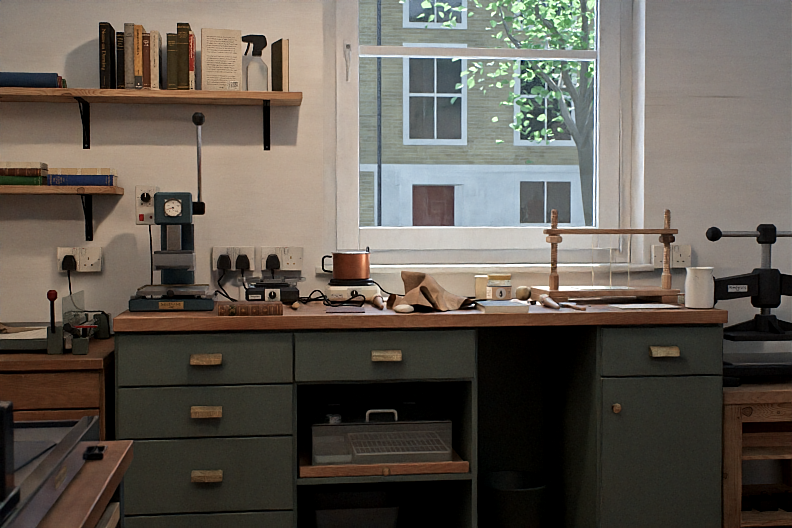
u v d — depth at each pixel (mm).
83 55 3571
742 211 3892
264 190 3666
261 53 3522
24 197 3564
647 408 3207
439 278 3756
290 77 3663
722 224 3884
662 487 3222
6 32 3537
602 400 3188
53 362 2965
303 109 3673
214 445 3045
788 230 3917
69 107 3572
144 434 3018
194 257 3307
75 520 1363
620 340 3189
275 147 3665
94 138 3586
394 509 3493
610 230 3500
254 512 3068
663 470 3221
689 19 3838
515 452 3797
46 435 1692
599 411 3208
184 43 3438
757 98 3883
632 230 3510
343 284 3505
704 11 3845
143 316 3032
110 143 3594
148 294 3178
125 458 1762
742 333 3560
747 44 3870
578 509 3396
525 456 3803
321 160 3687
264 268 3642
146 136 3608
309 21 3664
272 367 3058
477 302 3267
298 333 3064
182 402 3029
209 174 3640
